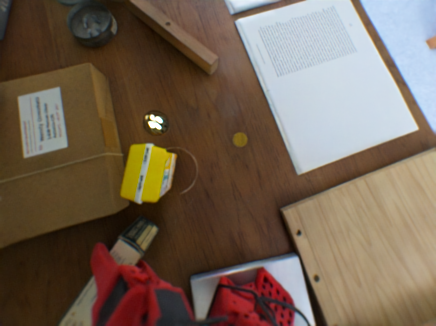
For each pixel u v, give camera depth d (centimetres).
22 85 30.9
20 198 27.8
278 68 38.2
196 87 37.4
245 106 37.0
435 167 34.2
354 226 32.0
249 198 33.9
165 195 33.6
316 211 32.2
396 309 29.9
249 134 36.0
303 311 29.6
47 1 40.0
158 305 15.7
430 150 35.8
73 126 29.9
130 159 24.5
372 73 38.5
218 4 41.0
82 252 31.6
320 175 34.9
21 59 37.5
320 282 30.3
